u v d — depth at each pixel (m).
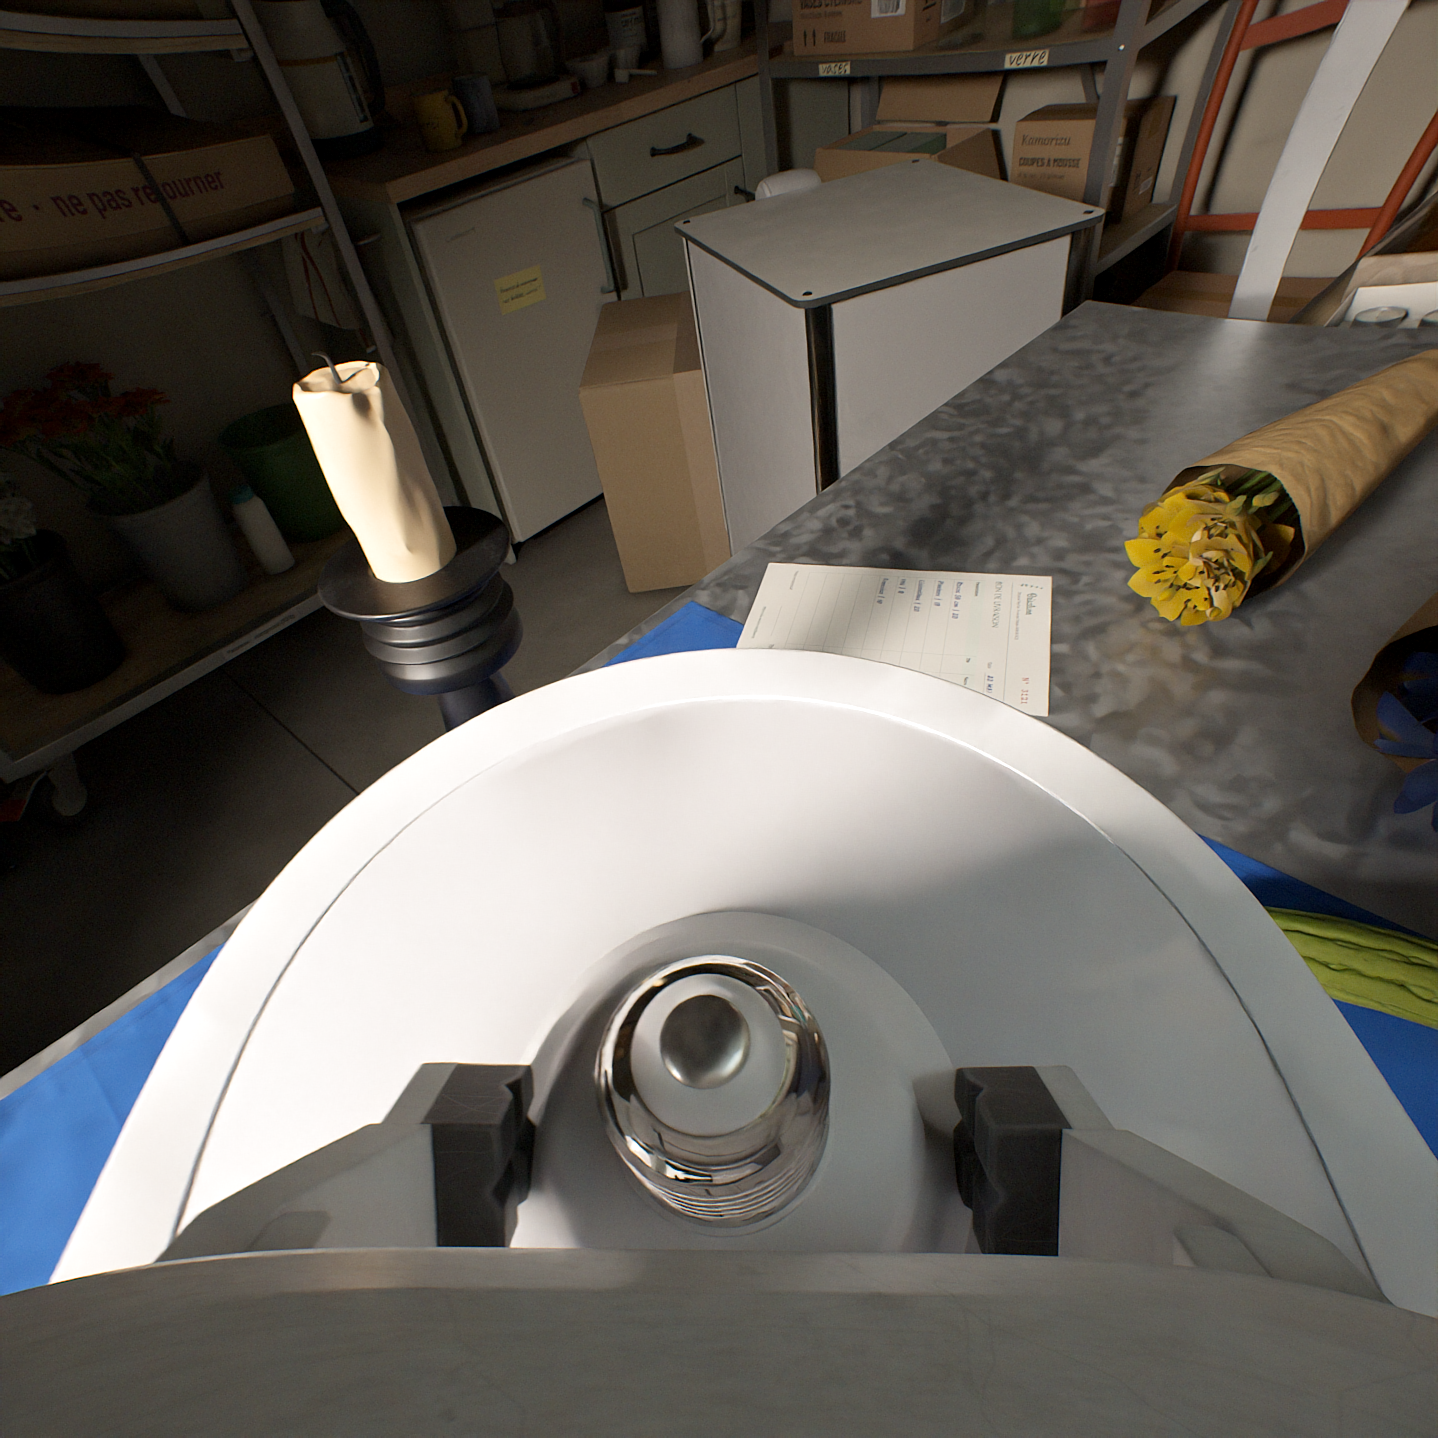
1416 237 1.150
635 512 2.057
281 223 1.709
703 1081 0.089
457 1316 0.066
